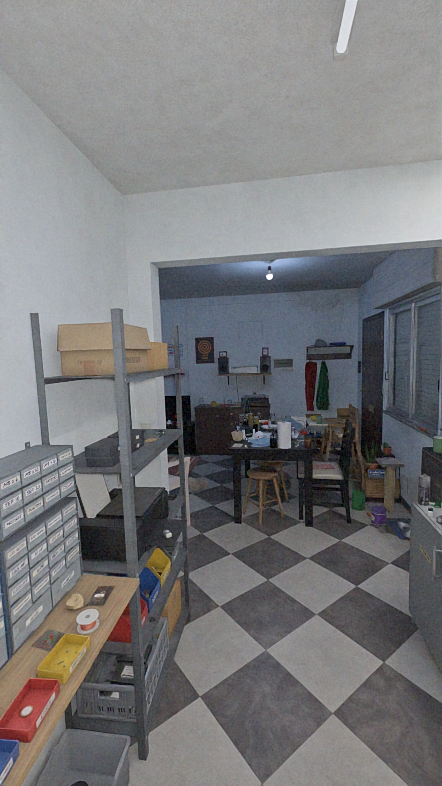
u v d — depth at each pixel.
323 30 1.088
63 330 1.359
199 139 1.606
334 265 4.019
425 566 1.850
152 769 1.408
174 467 5.202
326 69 1.236
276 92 1.335
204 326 5.950
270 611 2.239
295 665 1.849
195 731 1.543
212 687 1.743
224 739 1.507
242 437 3.568
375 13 1.040
